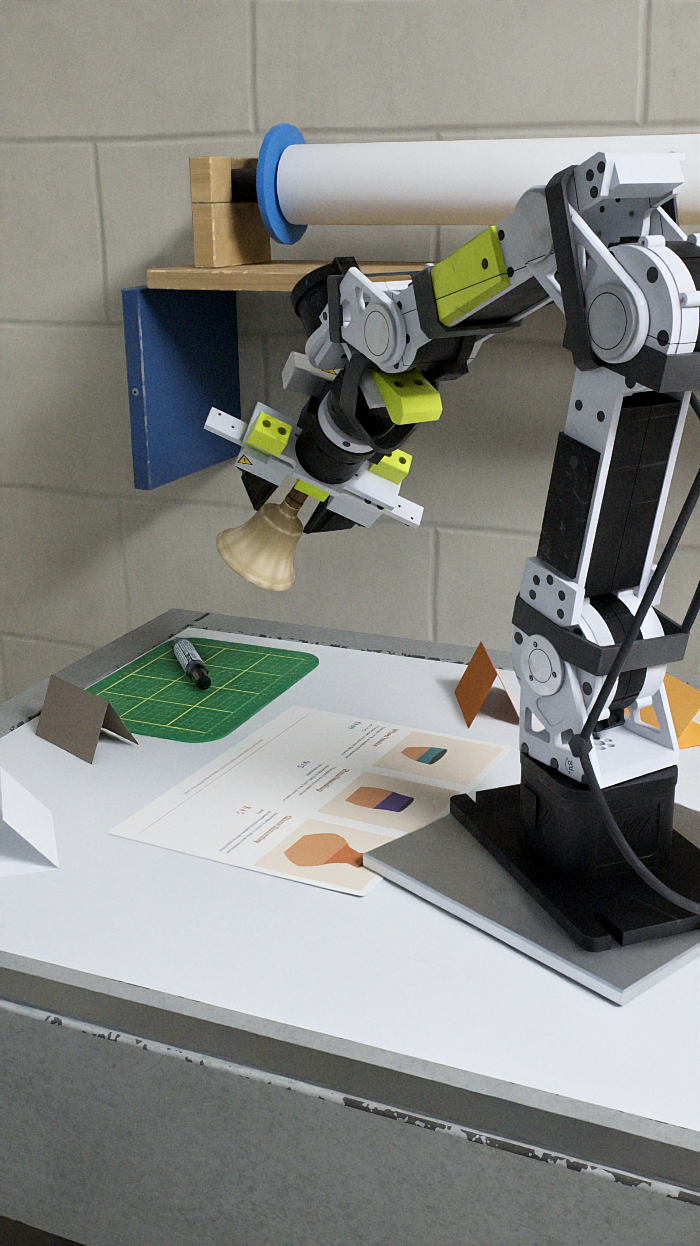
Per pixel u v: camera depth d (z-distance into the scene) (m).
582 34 1.242
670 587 1.365
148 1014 0.762
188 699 1.230
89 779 1.074
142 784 1.064
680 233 0.793
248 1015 0.764
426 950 0.830
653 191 0.775
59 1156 0.795
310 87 1.361
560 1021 0.759
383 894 0.895
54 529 1.660
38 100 1.491
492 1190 0.671
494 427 1.390
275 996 0.785
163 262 1.488
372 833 0.977
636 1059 0.726
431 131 1.325
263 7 1.356
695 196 1.111
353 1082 0.702
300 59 1.357
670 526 1.346
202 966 0.816
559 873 0.873
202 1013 0.767
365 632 1.525
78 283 1.540
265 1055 0.725
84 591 1.670
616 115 1.251
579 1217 0.654
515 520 1.411
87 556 1.652
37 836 0.945
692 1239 0.631
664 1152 0.650
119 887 0.909
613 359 0.757
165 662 1.325
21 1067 0.786
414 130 1.331
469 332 0.914
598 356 0.767
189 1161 0.752
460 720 1.181
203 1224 0.763
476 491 1.419
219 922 0.864
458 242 1.347
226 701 1.224
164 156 1.449
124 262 1.508
